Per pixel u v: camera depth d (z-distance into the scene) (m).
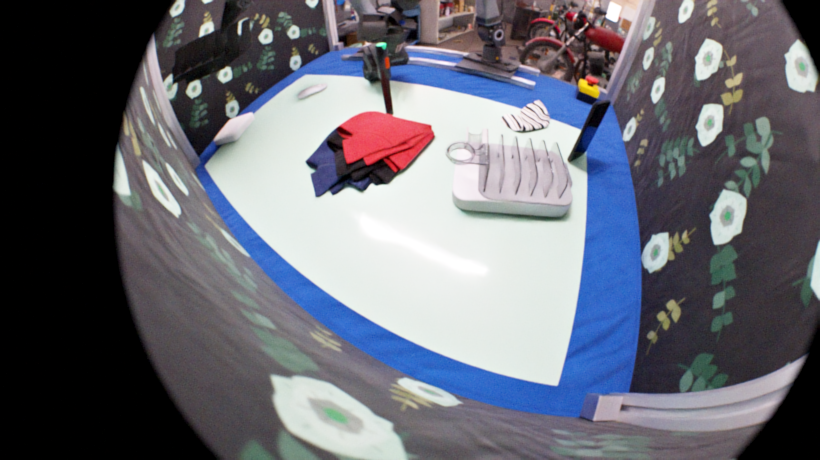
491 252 0.318
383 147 0.365
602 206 0.391
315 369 0.088
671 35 0.291
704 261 0.177
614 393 0.189
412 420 0.088
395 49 0.471
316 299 0.243
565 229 0.352
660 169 0.337
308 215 0.315
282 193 0.333
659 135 0.357
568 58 1.847
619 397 0.169
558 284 0.296
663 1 0.291
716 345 0.103
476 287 0.286
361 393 0.094
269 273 0.245
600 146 0.508
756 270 0.087
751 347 0.054
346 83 0.597
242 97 0.494
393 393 0.124
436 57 0.753
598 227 0.362
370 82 0.598
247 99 0.524
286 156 0.389
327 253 0.284
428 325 0.249
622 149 0.518
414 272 0.288
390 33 0.417
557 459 0.064
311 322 0.193
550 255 0.322
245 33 0.235
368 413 0.072
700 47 0.197
